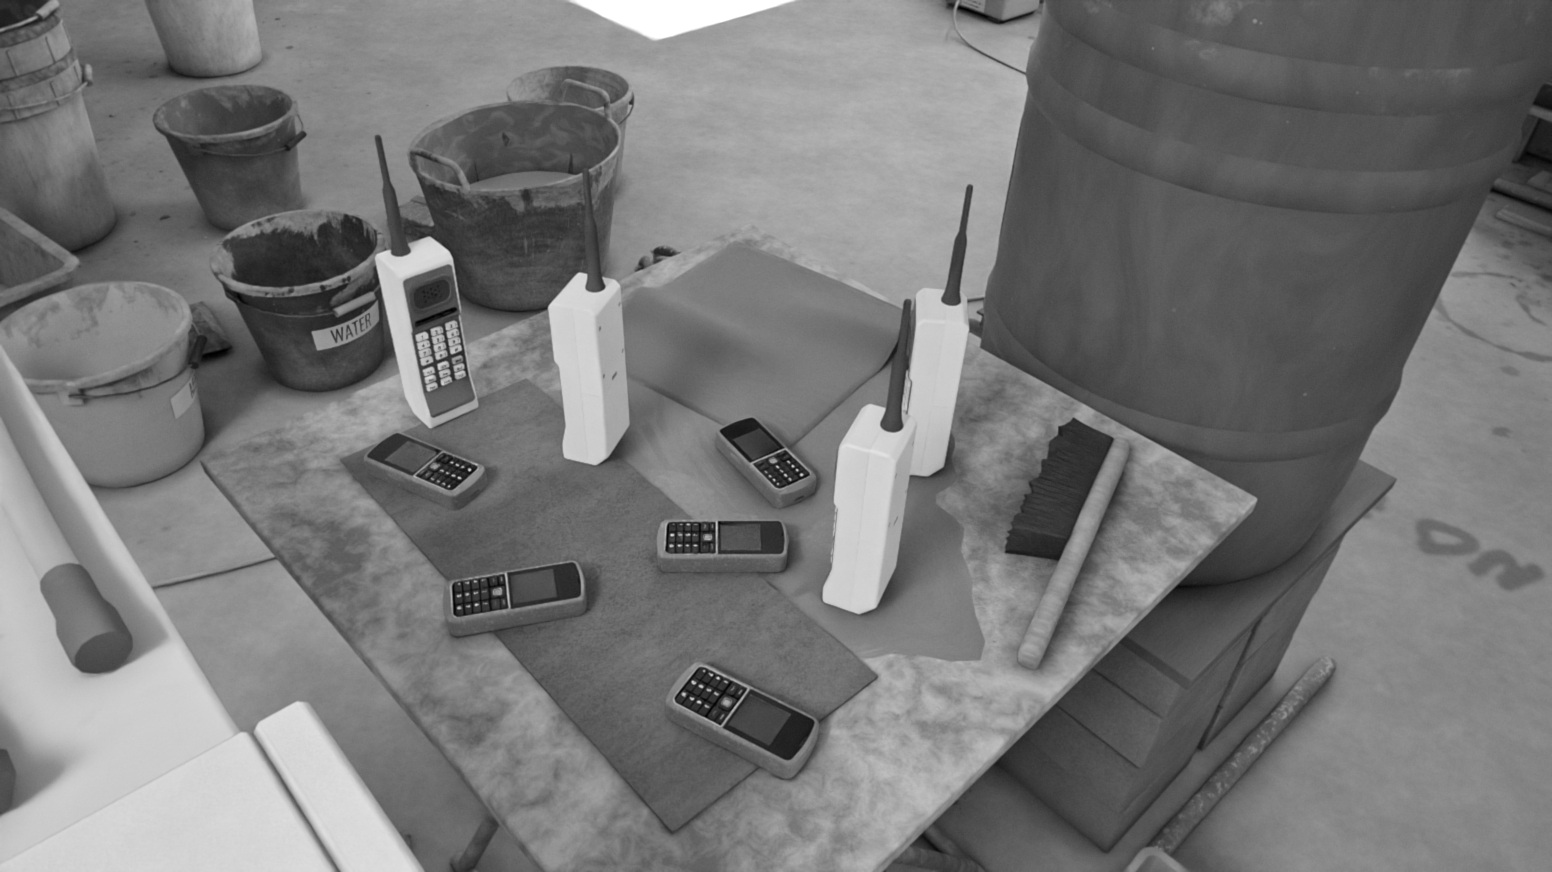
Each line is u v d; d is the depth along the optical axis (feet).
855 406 3.535
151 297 6.557
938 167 10.229
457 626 2.696
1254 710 5.500
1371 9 2.822
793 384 3.611
